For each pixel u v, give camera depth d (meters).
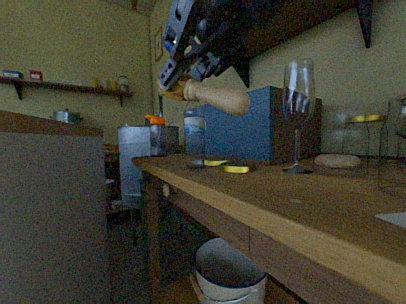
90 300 0.641
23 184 0.347
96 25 1.953
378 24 0.519
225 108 0.207
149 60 2.286
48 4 1.729
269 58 0.831
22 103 1.665
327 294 0.175
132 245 1.449
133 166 1.106
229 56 0.253
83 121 1.932
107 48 2.021
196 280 0.620
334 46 0.613
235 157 0.548
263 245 0.238
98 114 2.006
